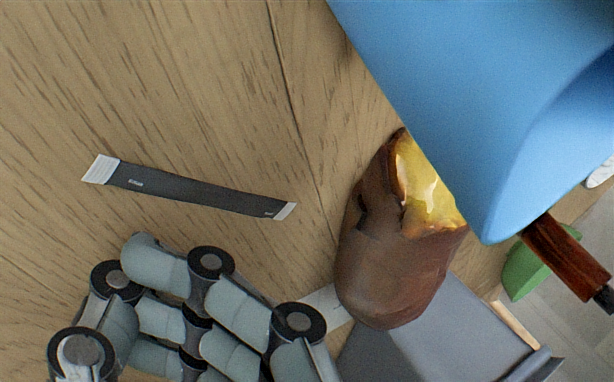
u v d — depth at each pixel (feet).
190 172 0.547
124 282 0.354
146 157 0.482
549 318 8.947
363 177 0.821
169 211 0.553
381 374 1.251
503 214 0.396
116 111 0.423
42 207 0.396
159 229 0.555
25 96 0.334
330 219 0.866
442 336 1.221
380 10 0.345
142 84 0.433
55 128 0.374
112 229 0.491
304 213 0.791
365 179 0.807
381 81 0.383
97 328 0.295
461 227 0.792
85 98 0.387
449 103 0.307
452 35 0.298
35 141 0.360
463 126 0.302
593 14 0.281
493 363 1.202
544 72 0.261
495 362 1.207
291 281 0.901
